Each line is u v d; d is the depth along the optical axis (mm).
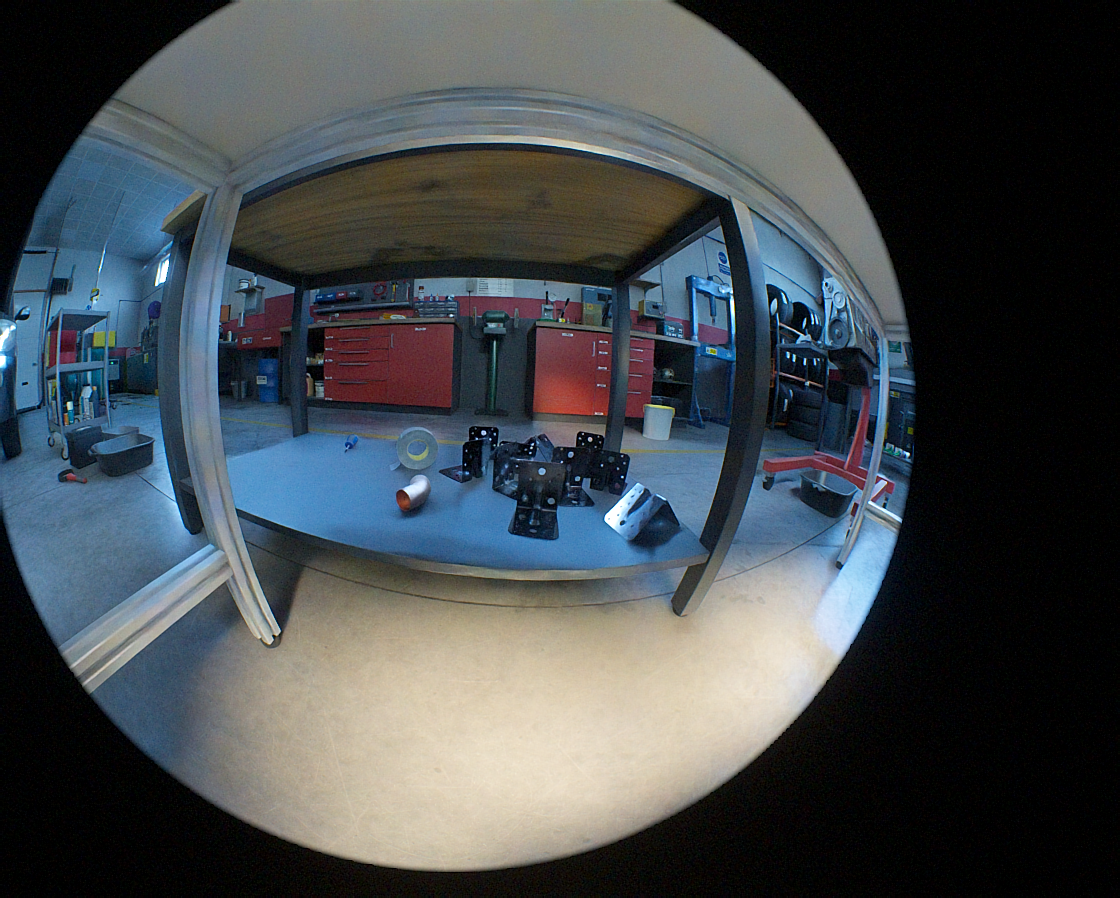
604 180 345
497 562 360
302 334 975
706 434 1947
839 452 796
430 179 415
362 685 253
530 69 100
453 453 890
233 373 3602
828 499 319
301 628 337
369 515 477
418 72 112
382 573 529
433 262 865
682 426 2251
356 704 217
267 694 185
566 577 334
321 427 1894
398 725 193
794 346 715
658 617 338
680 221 382
